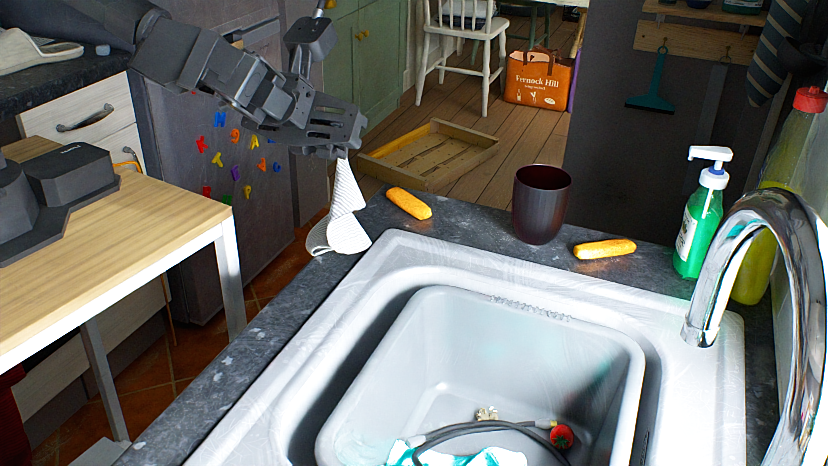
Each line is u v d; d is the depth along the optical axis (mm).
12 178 893
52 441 1759
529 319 855
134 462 627
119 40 1658
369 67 3279
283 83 712
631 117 1975
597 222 2181
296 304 833
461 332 901
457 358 920
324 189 2805
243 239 2192
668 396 725
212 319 2195
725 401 715
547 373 876
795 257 340
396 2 3384
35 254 889
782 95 1715
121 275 864
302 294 850
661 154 1995
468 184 3049
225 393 704
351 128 720
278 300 838
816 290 325
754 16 1660
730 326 820
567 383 870
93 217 972
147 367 1999
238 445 651
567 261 934
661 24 1807
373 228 989
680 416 703
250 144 2105
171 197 1028
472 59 4466
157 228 953
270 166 2245
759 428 689
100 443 1451
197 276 2003
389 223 1002
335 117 732
